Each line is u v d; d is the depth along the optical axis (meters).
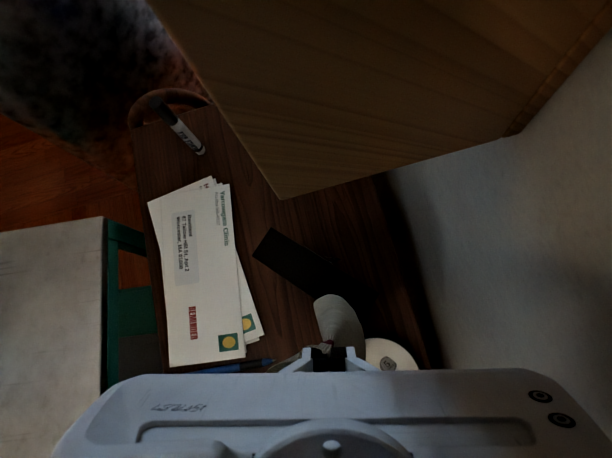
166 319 0.536
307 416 0.148
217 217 0.552
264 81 0.106
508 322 0.278
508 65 0.129
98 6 0.823
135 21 0.915
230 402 0.159
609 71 0.130
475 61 0.122
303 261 0.380
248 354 0.510
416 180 0.439
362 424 0.123
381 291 0.507
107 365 0.529
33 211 1.530
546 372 0.238
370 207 0.535
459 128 0.168
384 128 0.151
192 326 0.521
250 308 0.518
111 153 1.098
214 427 0.147
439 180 0.352
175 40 0.085
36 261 0.560
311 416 0.148
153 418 0.150
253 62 0.098
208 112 0.604
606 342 0.171
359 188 0.544
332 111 0.130
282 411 0.152
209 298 0.527
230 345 0.508
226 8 0.080
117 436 0.137
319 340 0.503
